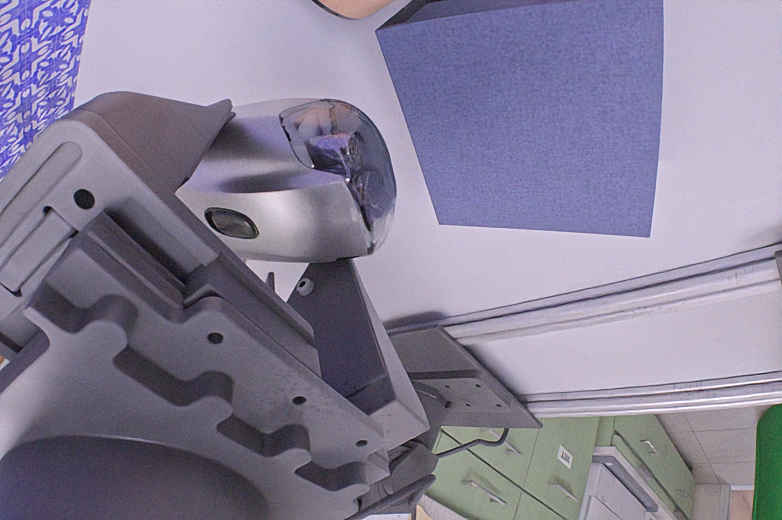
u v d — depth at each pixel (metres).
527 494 1.122
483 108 0.174
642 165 0.160
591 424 1.442
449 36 0.156
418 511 0.840
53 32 0.265
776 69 0.145
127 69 0.322
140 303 0.055
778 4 0.127
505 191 0.202
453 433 0.991
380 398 0.110
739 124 0.172
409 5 0.184
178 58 0.292
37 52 0.266
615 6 0.122
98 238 0.052
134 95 0.068
